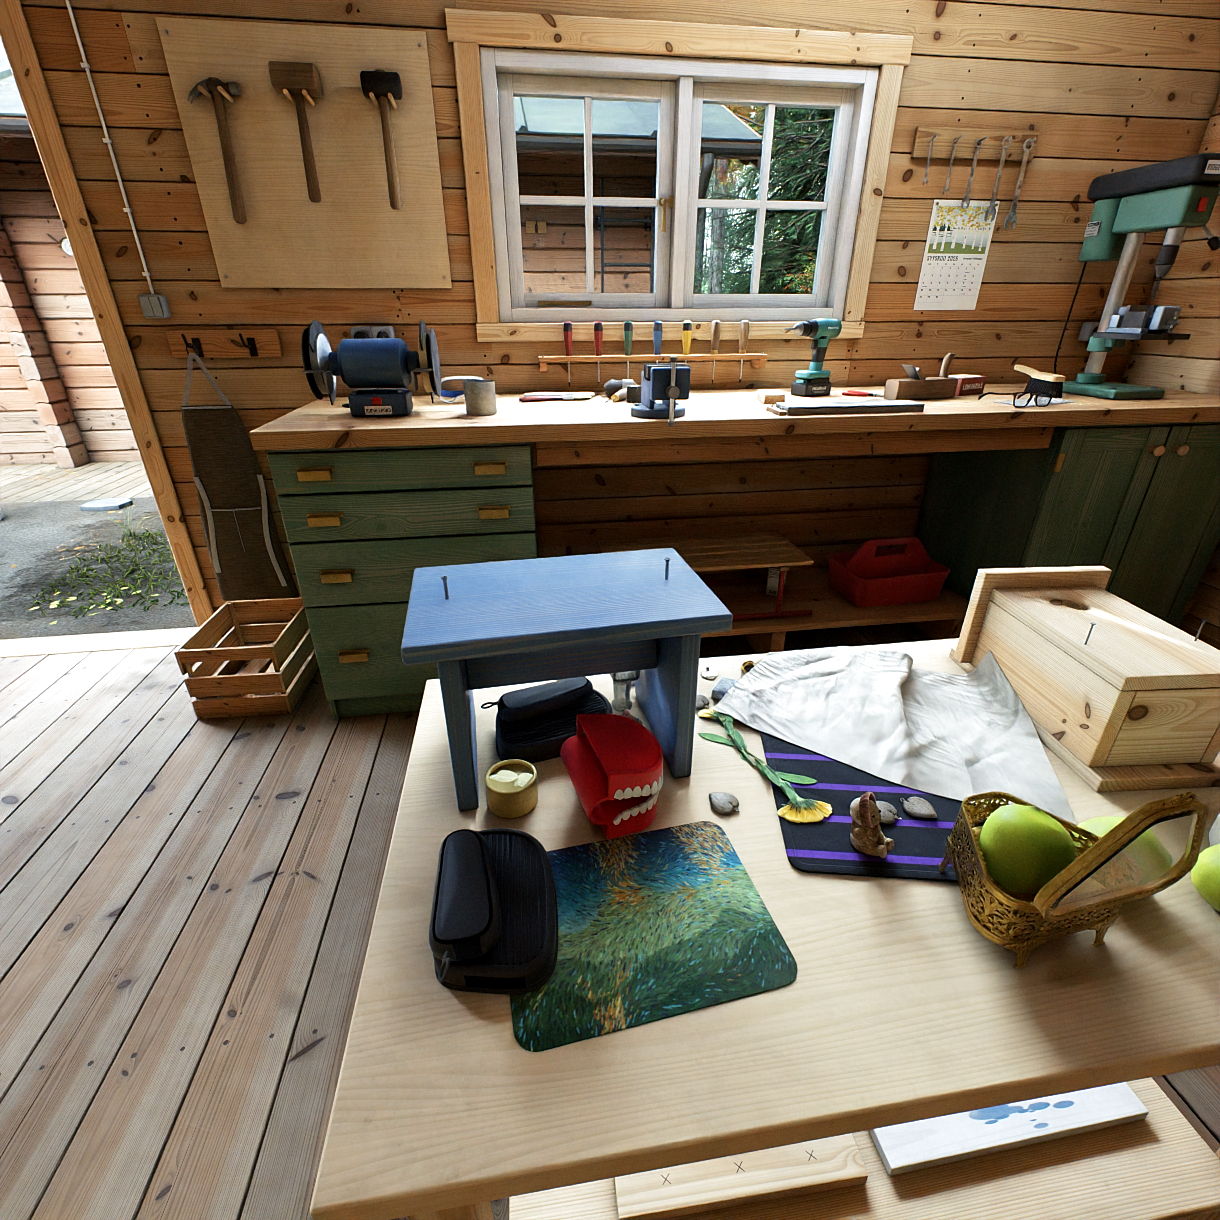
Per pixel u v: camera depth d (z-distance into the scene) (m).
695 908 0.555
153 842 1.482
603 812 0.626
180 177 1.759
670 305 2.113
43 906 1.324
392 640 1.813
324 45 1.672
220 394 1.949
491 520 1.700
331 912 1.309
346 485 1.603
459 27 1.692
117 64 1.639
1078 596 0.825
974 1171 0.756
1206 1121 0.971
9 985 1.169
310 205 1.818
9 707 1.986
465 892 0.514
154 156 1.731
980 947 0.522
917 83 1.917
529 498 1.688
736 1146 0.410
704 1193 0.722
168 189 1.765
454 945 0.491
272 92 1.698
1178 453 1.894
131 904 1.328
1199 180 1.709
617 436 1.611
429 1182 0.382
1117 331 1.957
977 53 1.905
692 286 2.122
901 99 1.929
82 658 2.263
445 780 0.708
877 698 0.851
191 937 1.258
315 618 1.749
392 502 1.639
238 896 1.346
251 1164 0.924
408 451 1.589
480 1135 0.404
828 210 2.081
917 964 0.509
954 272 2.174
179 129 1.721
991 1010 0.475
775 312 2.149
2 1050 1.067
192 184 1.768
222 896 1.346
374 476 1.604
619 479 2.326
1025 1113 0.795
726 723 0.794
